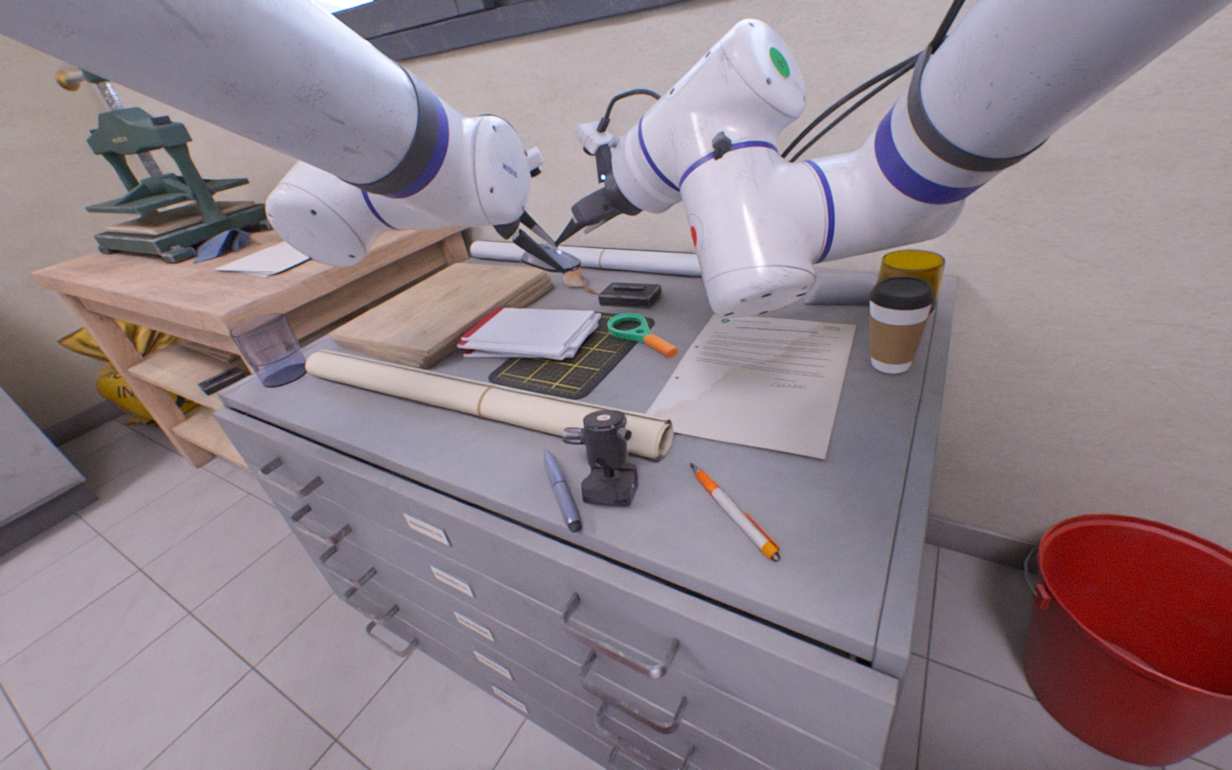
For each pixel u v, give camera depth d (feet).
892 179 1.414
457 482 1.941
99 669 3.868
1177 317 2.407
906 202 1.444
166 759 3.248
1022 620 3.192
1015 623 3.183
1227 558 2.490
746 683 1.474
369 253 3.638
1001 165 1.227
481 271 3.557
